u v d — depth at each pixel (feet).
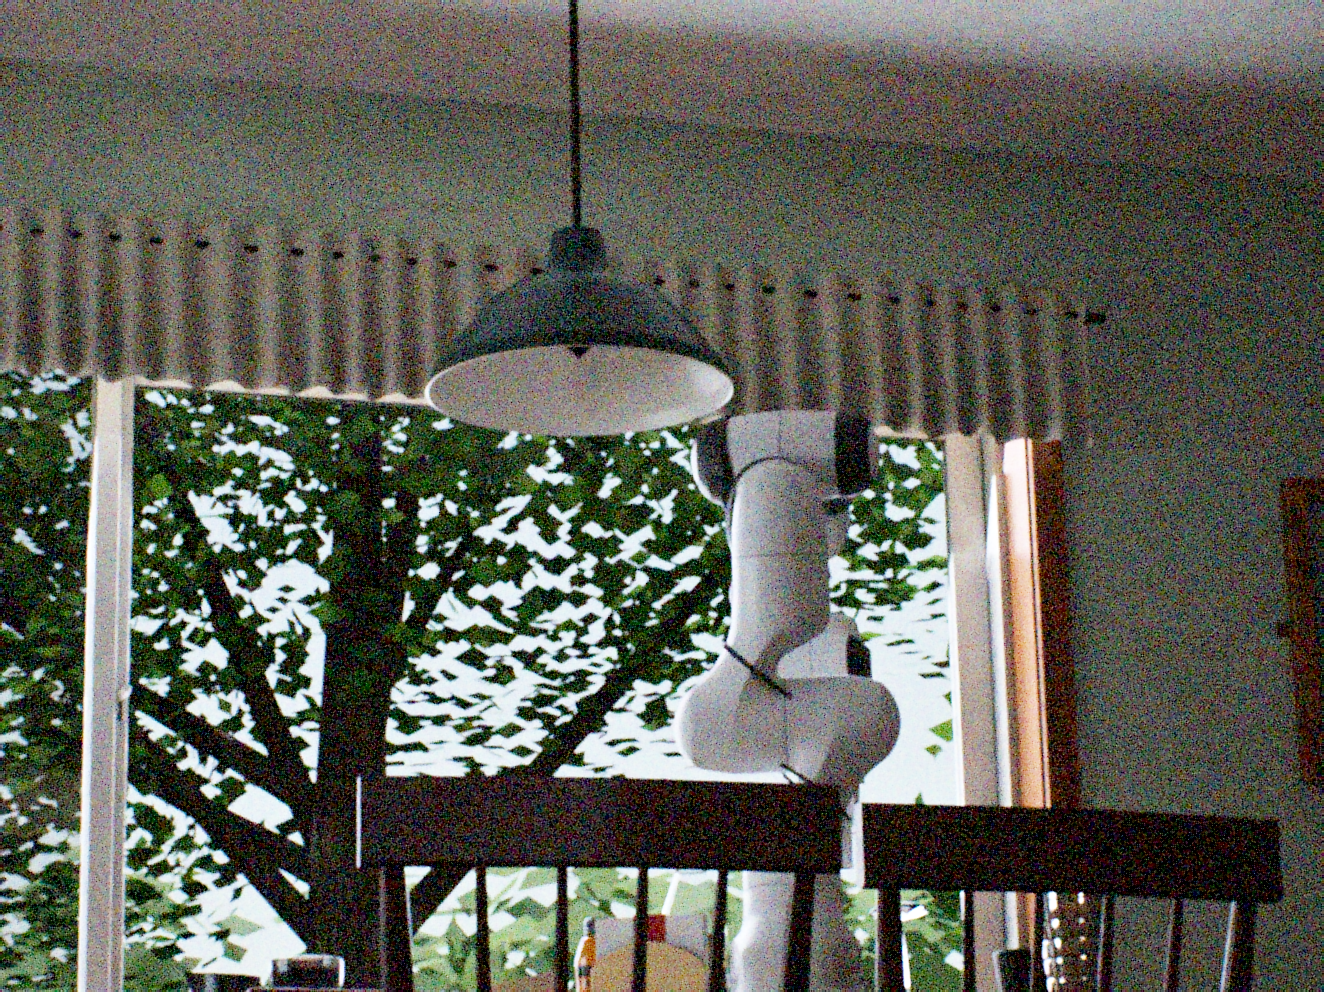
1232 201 19.788
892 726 12.935
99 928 17.141
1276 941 18.652
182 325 17.450
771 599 12.929
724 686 12.953
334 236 17.885
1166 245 19.583
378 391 17.751
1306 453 19.498
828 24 17.650
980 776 18.875
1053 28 17.759
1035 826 11.133
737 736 12.910
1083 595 18.853
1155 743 18.747
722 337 18.359
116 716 17.618
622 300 13.824
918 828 11.027
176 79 18.081
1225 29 17.818
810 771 12.845
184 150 17.991
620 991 13.757
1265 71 18.375
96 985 17.064
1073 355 18.992
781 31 17.724
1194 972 18.462
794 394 18.341
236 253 17.670
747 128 18.993
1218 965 18.514
